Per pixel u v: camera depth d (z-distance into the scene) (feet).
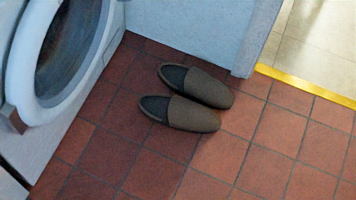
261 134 4.222
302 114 4.295
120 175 4.116
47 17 2.670
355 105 4.274
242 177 3.997
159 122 4.346
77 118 4.486
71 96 3.631
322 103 4.338
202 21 4.206
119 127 4.397
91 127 4.419
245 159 4.095
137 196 3.987
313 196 3.810
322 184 3.863
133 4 4.569
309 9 5.017
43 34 2.689
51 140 4.036
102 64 4.624
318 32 4.828
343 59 4.603
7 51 2.731
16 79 2.702
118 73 4.745
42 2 2.647
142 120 4.421
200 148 4.203
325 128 4.181
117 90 4.632
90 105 4.558
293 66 4.615
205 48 4.561
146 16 4.631
